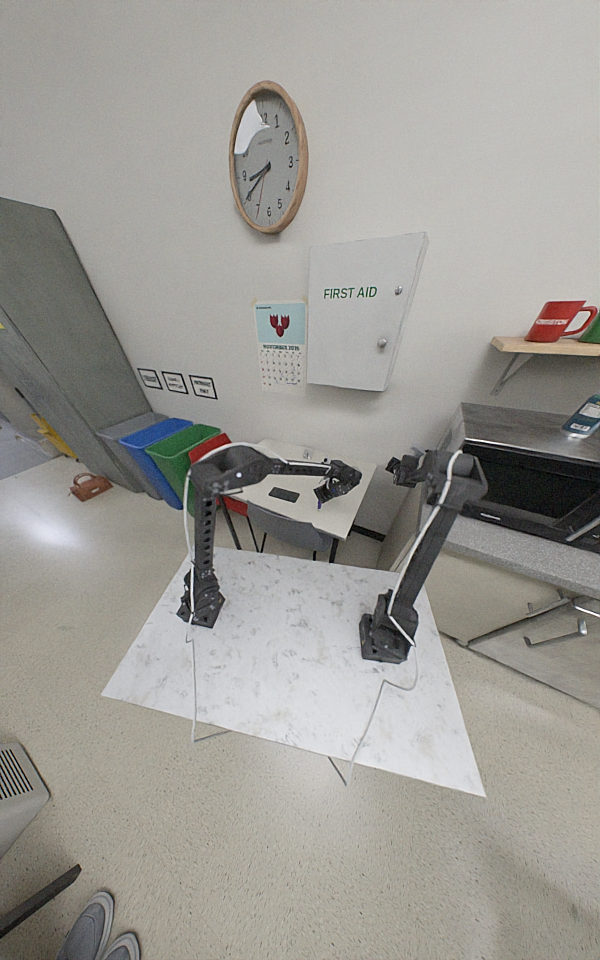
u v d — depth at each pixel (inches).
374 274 27.50
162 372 64.89
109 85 31.95
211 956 24.66
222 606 26.69
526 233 24.05
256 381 52.16
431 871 28.16
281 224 31.65
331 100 24.46
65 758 35.76
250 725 19.05
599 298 24.48
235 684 21.14
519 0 17.76
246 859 28.97
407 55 21.09
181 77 28.38
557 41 18.03
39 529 73.55
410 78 21.71
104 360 63.70
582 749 35.63
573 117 19.49
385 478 52.50
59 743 37.01
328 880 27.82
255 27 23.82
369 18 20.83
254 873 28.24
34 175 45.64
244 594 27.77
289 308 39.22
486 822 30.76
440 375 35.32
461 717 19.22
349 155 26.18
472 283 27.95
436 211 25.83
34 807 30.65
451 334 31.76
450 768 17.12
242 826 30.82
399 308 28.40
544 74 18.97
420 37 20.33
